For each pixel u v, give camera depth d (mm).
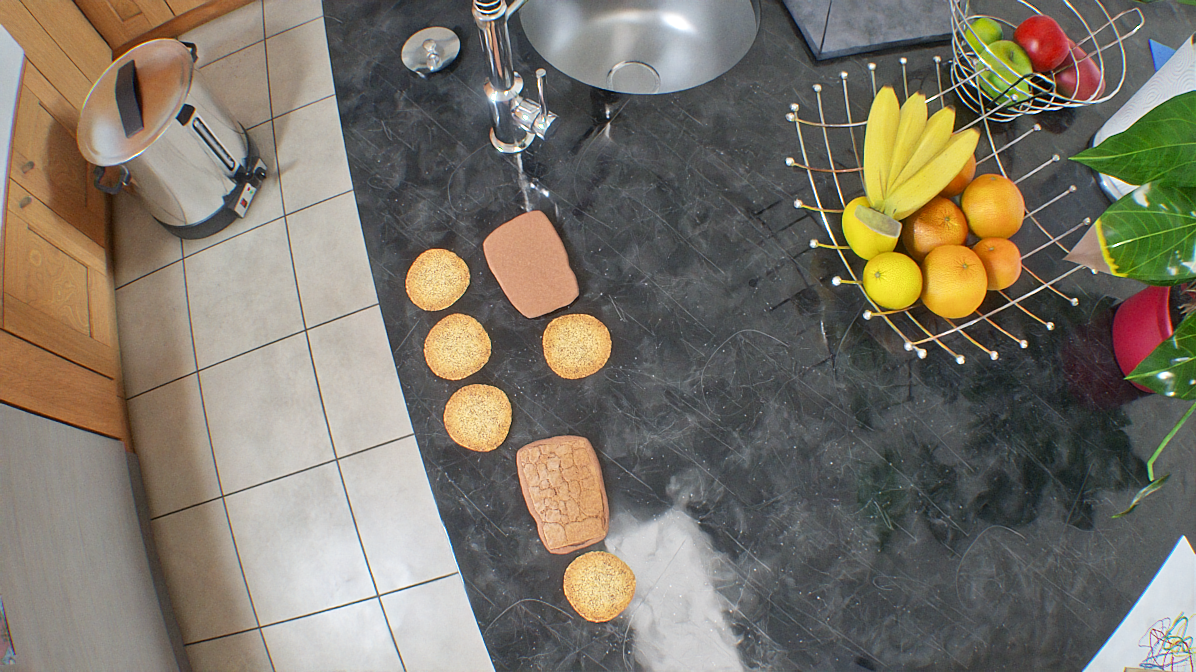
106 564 1186
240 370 1642
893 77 885
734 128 846
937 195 774
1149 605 705
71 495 1144
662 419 747
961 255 697
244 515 1546
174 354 1642
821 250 808
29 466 1025
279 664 1452
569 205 808
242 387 1631
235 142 1626
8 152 1132
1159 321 696
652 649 682
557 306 765
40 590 928
